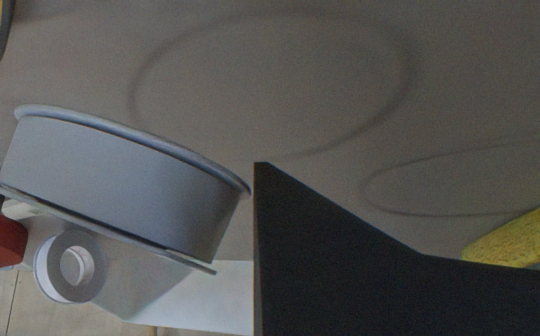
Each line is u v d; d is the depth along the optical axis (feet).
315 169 0.683
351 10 0.417
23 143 0.308
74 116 0.274
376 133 0.576
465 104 0.513
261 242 0.204
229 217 0.309
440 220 0.766
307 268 0.178
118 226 0.271
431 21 0.423
